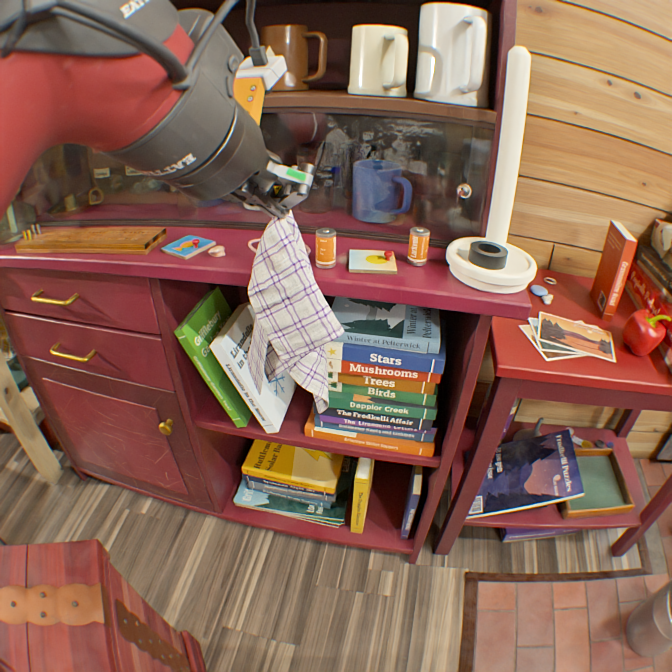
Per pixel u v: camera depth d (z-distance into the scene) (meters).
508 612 0.829
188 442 0.842
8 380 0.874
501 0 0.439
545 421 1.183
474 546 1.009
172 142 0.205
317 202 0.815
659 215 0.789
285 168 0.308
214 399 0.863
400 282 0.551
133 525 1.005
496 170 0.524
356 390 0.722
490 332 0.711
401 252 0.629
